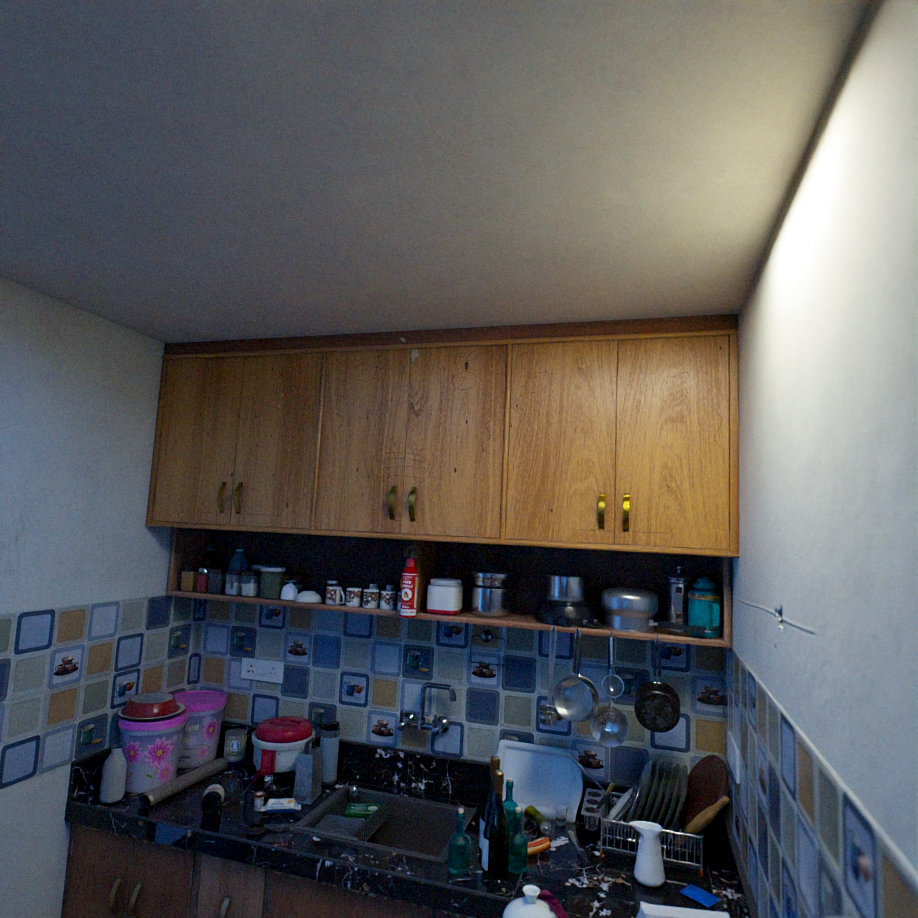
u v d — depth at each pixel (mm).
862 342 912
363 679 2819
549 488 2274
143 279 2100
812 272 1193
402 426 2474
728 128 1194
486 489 2342
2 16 1004
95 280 2129
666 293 2009
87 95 1185
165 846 2286
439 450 2416
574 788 2463
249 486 2645
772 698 1483
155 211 1626
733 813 2068
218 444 2717
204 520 2690
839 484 1011
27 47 1069
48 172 1462
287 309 2330
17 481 2204
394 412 2491
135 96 1182
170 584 2885
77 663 2441
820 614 1109
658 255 1742
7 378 2164
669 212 1510
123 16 993
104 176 1468
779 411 1471
